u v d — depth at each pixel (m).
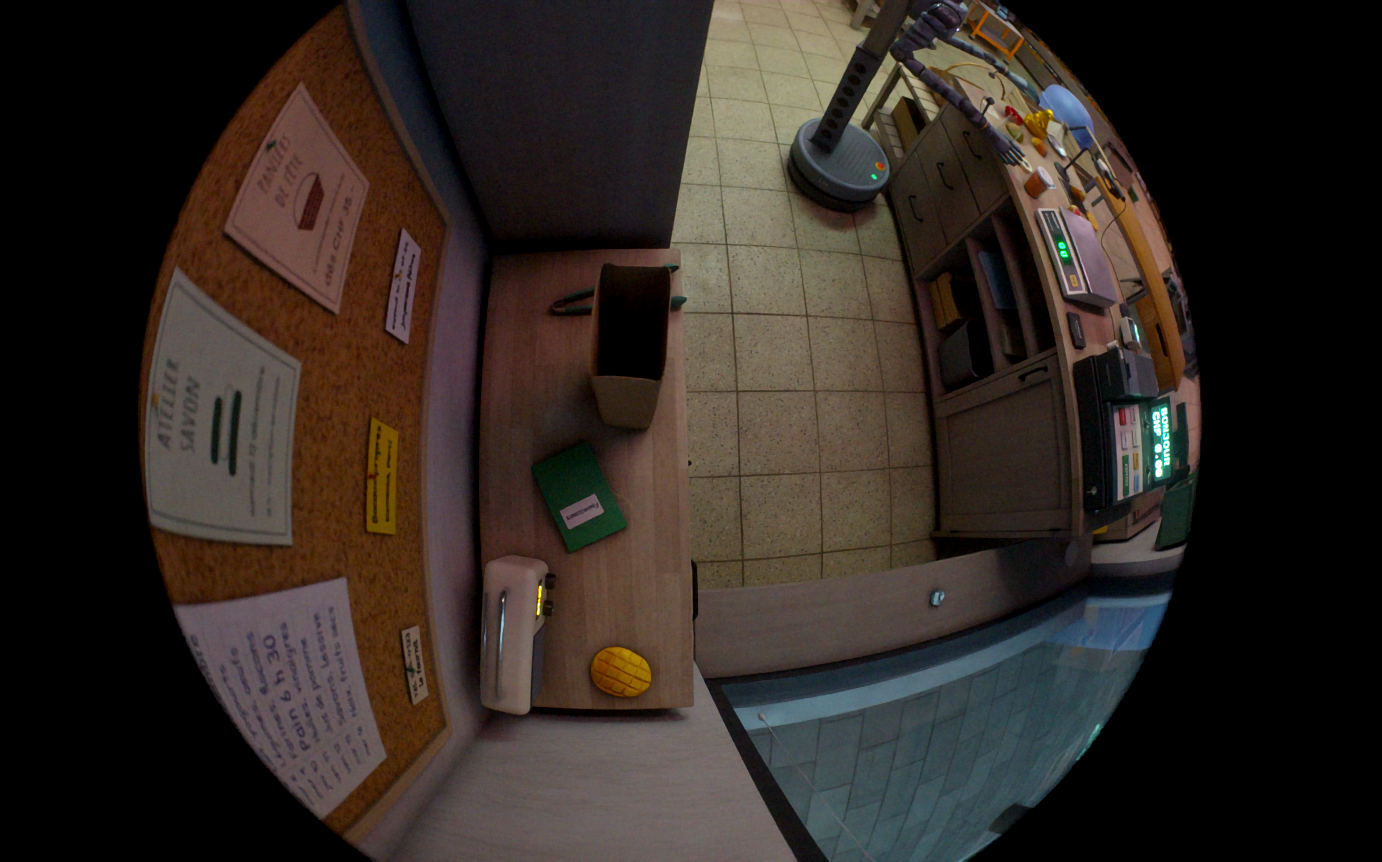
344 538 0.399
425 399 0.633
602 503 0.877
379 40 0.320
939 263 1.740
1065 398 1.036
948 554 1.834
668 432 0.922
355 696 0.341
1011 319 1.457
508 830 0.409
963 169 1.412
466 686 0.721
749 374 1.893
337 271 0.376
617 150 0.712
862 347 1.950
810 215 2.040
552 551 0.871
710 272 1.951
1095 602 1.131
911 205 1.788
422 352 0.632
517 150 0.683
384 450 0.506
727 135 2.088
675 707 0.836
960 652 1.266
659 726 0.827
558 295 0.950
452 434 0.800
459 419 0.840
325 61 0.224
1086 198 1.189
